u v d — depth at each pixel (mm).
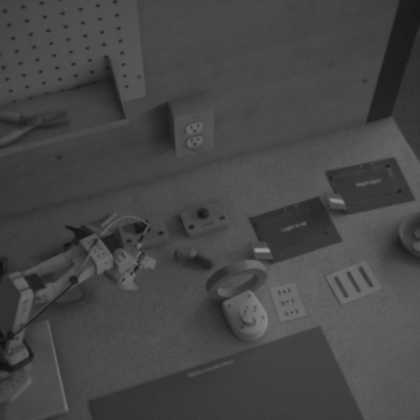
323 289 1382
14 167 1352
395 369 1299
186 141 1381
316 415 1252
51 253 1420
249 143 1521
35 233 1444
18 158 1335
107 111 1167
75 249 1150
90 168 1424
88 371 1294
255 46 1295
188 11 1181
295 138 1559
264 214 1469
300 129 1538
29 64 1125
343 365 1302
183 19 1191
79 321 1345
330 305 1364
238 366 1297
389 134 1580
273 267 1406
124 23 1119
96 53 1150
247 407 1258
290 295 1374
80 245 1153
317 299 1371
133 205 1480
